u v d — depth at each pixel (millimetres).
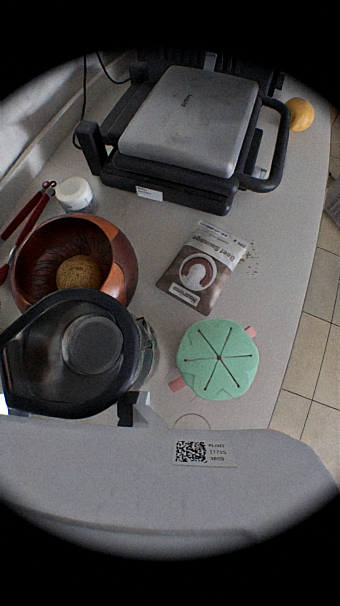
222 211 377
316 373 1177
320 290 1296
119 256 307
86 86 467
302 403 1140
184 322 366
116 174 389
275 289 376
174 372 347
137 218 418
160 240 405
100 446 65
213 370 262
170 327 365
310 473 51
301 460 57
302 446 63
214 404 333
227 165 307
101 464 57
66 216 321
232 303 372
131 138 324
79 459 59
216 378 259
